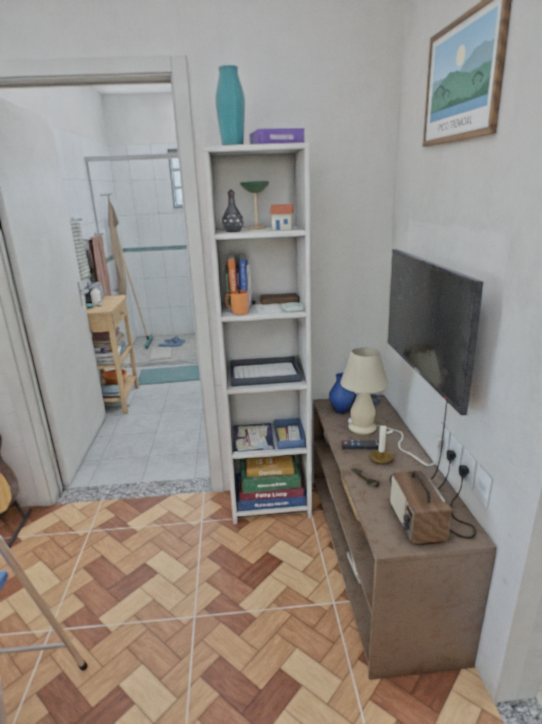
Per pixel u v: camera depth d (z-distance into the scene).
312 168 2.100
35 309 2.454
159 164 4.880
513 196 1.262
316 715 1.528
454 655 1.623
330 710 1.541
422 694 1.578
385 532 1.534
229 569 2.133
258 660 1.716
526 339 1.248
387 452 1.966
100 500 2.644
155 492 2.696
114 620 1.898
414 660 1.614
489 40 1.293
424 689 1.593
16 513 2.560
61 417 2.713
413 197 1.951
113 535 2.371
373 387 2.005
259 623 1.863
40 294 2.530
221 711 1.551
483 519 1.540
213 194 2.066
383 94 2.015
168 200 5.016
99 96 4.564
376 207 2.186
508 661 1.470
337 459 1.950
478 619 1.566
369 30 1.923
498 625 1.484
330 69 1.963
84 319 3.239
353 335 2.410
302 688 1.613
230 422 2.419
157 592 2.025
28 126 2.504
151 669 1.697
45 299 2.593
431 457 1.942
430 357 1.653
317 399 2.497
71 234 3.083
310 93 1.990
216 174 2.067
